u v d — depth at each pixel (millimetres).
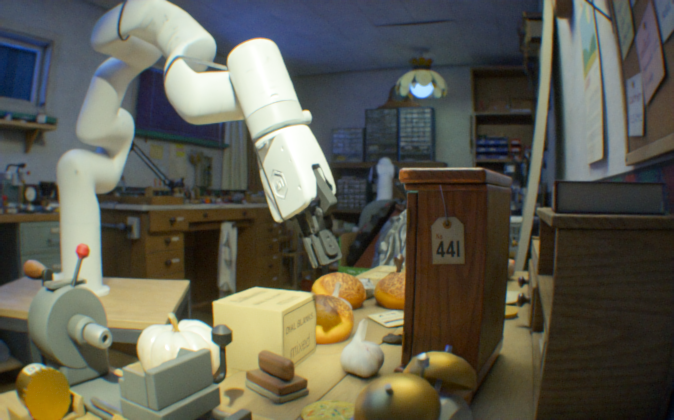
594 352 365
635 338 349
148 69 3165
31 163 2298
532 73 2915
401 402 217
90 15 2618
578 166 1304
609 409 354
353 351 566
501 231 567
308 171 563
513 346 669
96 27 771
